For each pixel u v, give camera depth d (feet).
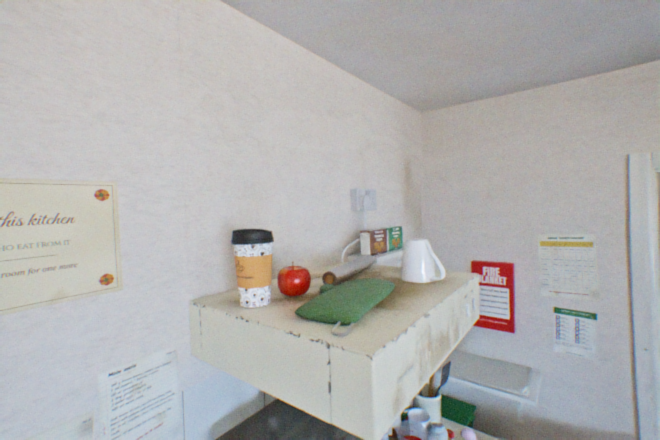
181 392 2.305
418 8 2.791
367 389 1.415
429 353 1.920
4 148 1.622
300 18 2.897
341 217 3.916
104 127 1.959
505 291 5.114
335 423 1.532
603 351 4.518
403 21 2.981
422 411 4.381
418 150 5.875
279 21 2.934
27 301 1.673
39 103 1.728
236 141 2.728
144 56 2.151
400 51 3.559
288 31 3.103
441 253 5.883
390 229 4.257
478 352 5.530
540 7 2.849
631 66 4.256
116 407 1.980
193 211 2.410
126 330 2.033
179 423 2.286
